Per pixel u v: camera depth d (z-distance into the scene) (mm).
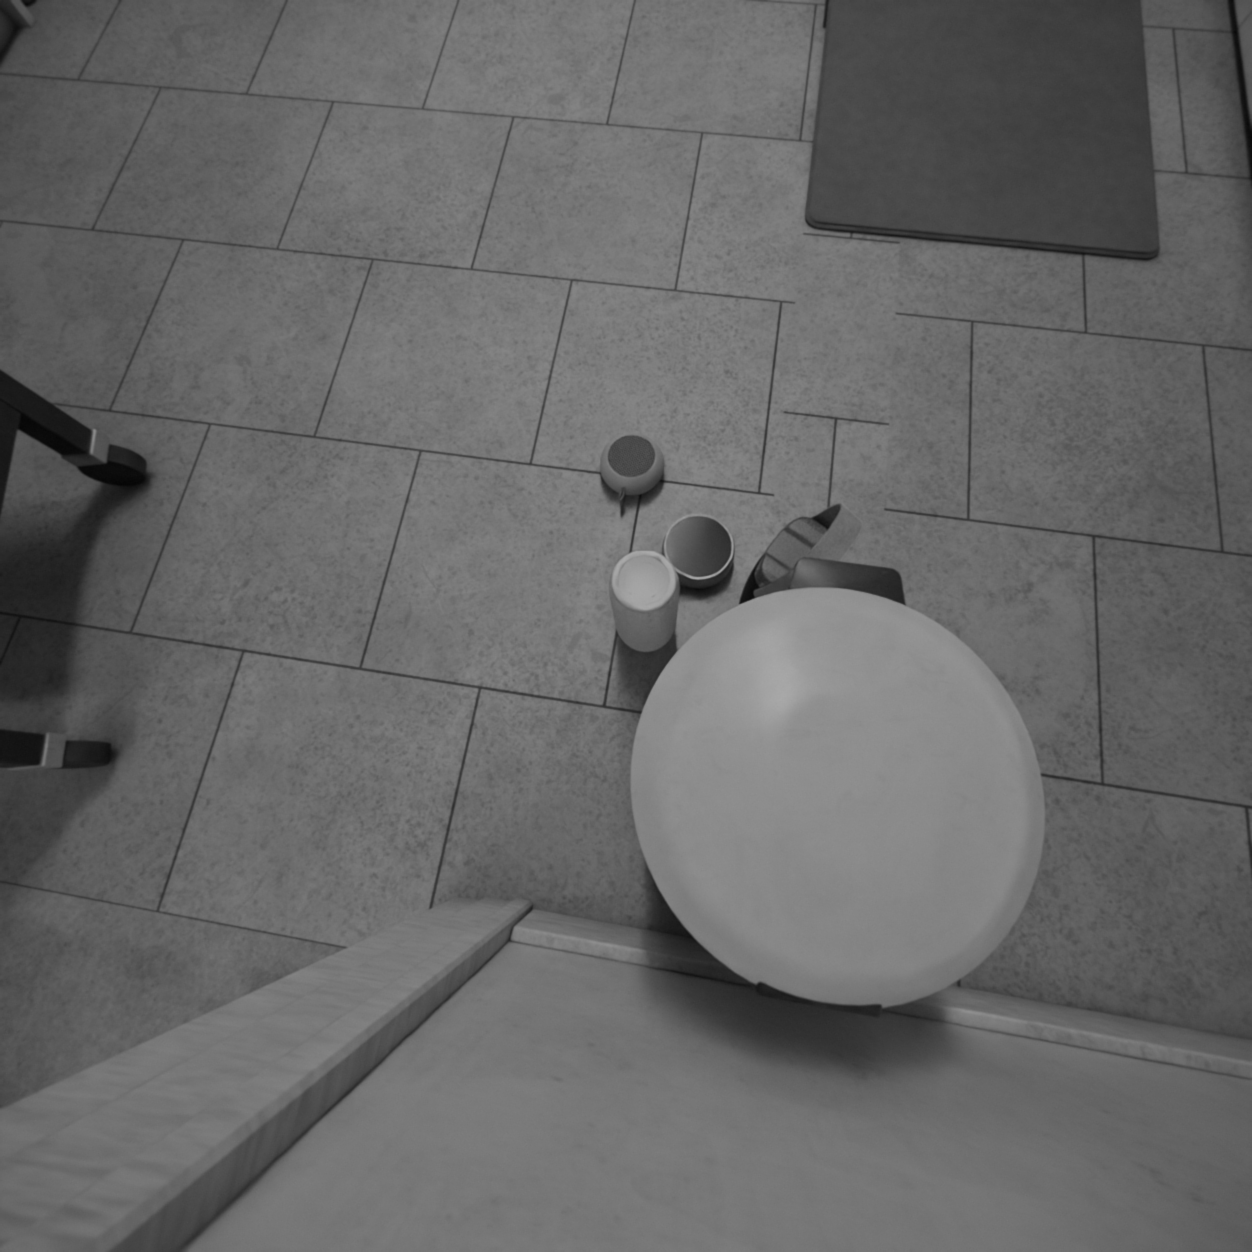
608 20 1096
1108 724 746
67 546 858
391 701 784
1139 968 677
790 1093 367
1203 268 914
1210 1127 424
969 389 874
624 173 1001
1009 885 363
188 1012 698
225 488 874
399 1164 243
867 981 353
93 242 1001
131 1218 168
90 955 717
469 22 1107
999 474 838
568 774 753
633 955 598
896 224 943
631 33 1085
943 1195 285
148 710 792
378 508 857
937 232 937
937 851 358
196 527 859
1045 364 881
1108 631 776
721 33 1077
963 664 398
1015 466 840
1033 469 838
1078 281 916
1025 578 798
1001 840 366
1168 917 689
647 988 528
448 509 853
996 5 1058
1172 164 967
